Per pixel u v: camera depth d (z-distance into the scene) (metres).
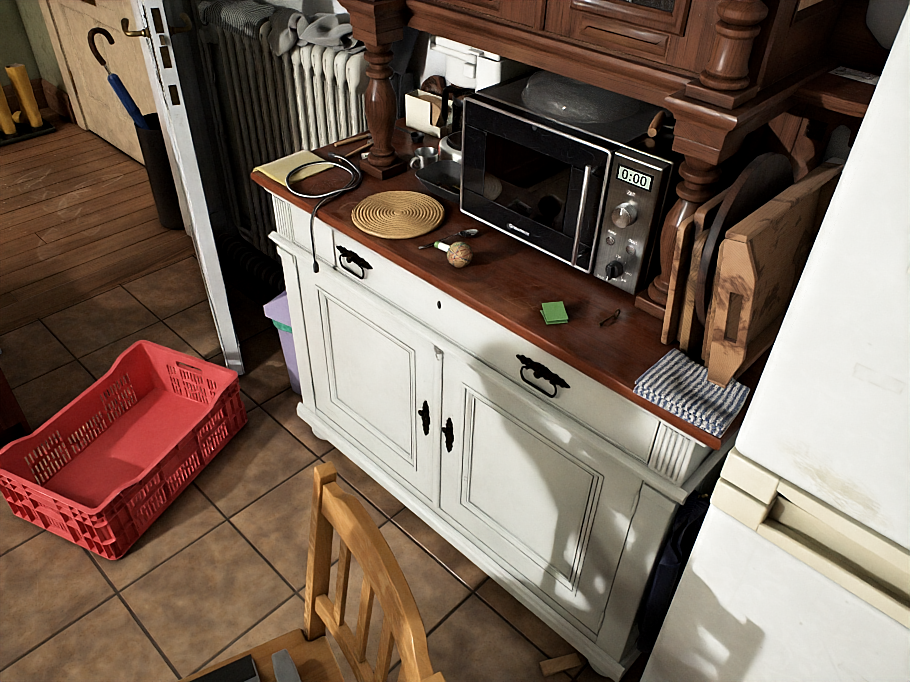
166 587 1.884
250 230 2.907
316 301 1.880
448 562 1.961
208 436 2.165
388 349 1.747
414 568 1.944
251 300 2.882
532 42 1.327
